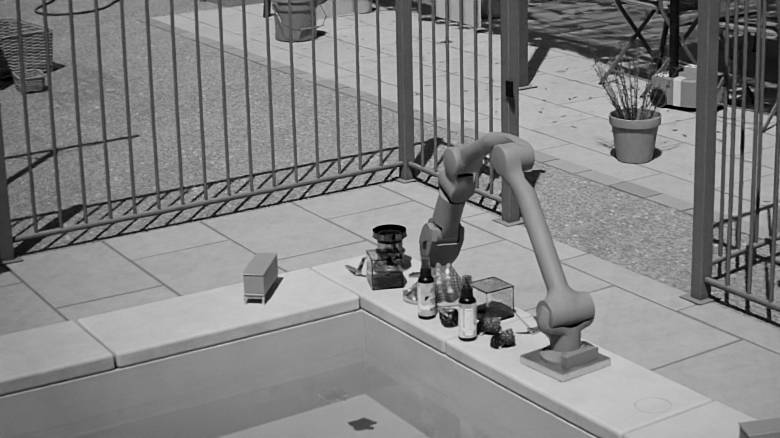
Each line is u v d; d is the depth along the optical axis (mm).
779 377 4318
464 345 3271
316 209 5939
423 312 3414
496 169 3242
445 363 3314
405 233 3741
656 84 7497
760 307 4869
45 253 5416
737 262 5296
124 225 5747
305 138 7004
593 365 3122
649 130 6492
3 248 5300
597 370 3132
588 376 3102
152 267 5278
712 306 4881
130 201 6051
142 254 5415
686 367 4405
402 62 6198
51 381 3133
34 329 3340
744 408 4120
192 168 6522
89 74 8390
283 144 6903
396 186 6240
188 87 8050
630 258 5357
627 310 4864
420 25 6091
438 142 6919
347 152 6763
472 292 3280
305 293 3585
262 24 9796
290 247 5496
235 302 3525
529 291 5041
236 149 6823
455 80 8151
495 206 5971
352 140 6964
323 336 3532
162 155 6728
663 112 7418
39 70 8077
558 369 3096
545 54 8795
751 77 8164
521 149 3228
